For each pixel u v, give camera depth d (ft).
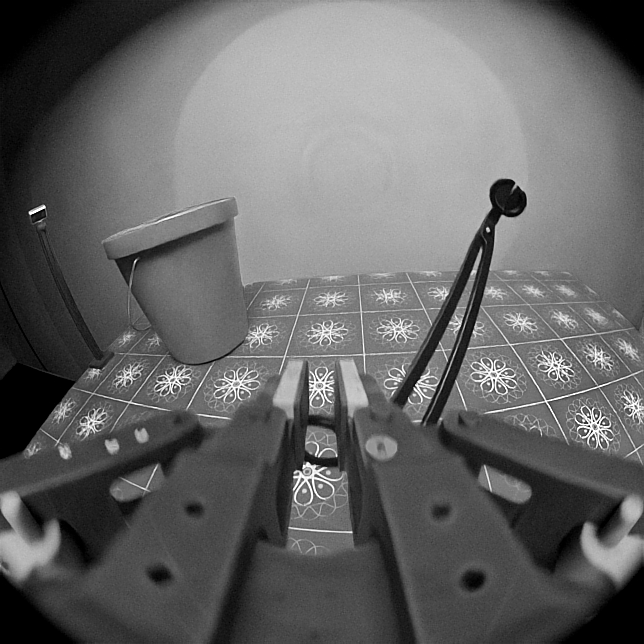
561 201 1.863
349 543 0.605
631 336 0.972
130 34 1.154
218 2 1.096
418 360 0.299
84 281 3.285
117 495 0.719
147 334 1.915
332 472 0.847
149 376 1.431
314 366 1.376
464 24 1.051
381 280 2.211
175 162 2.226
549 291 1.701
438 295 1.868
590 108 1.060
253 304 2.114
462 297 1.798
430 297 1.856
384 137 1.955
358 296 2.003
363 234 2.511
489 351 1.257
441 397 0.281
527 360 1.129
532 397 0.925
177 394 1.278
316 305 1.960
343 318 1.755
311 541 0.624
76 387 1.357
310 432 1.018
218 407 1.182
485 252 0.352
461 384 1.106
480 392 1.038
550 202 1.914
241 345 1.625
